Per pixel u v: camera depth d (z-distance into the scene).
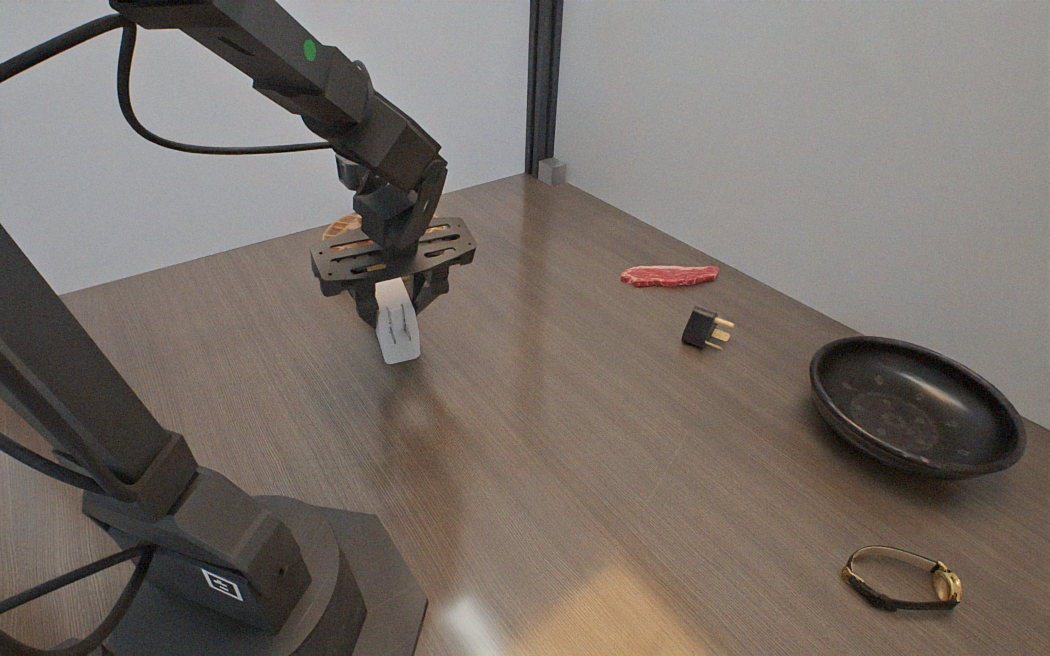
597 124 0.896
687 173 0.787
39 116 0.588
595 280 0.746
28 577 0.402
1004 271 0.530
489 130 0.945
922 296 0.596
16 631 0.372
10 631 0.372
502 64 0.894
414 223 0.430
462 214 0.894
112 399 0.200
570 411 0.550
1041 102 0.467
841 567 0.425
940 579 0.404
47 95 0.583
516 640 0.377
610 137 0.883
